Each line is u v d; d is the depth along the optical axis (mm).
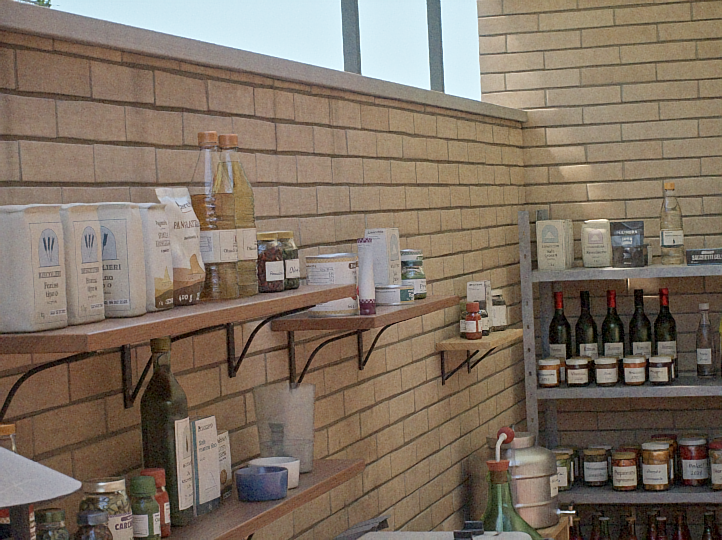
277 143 3716
